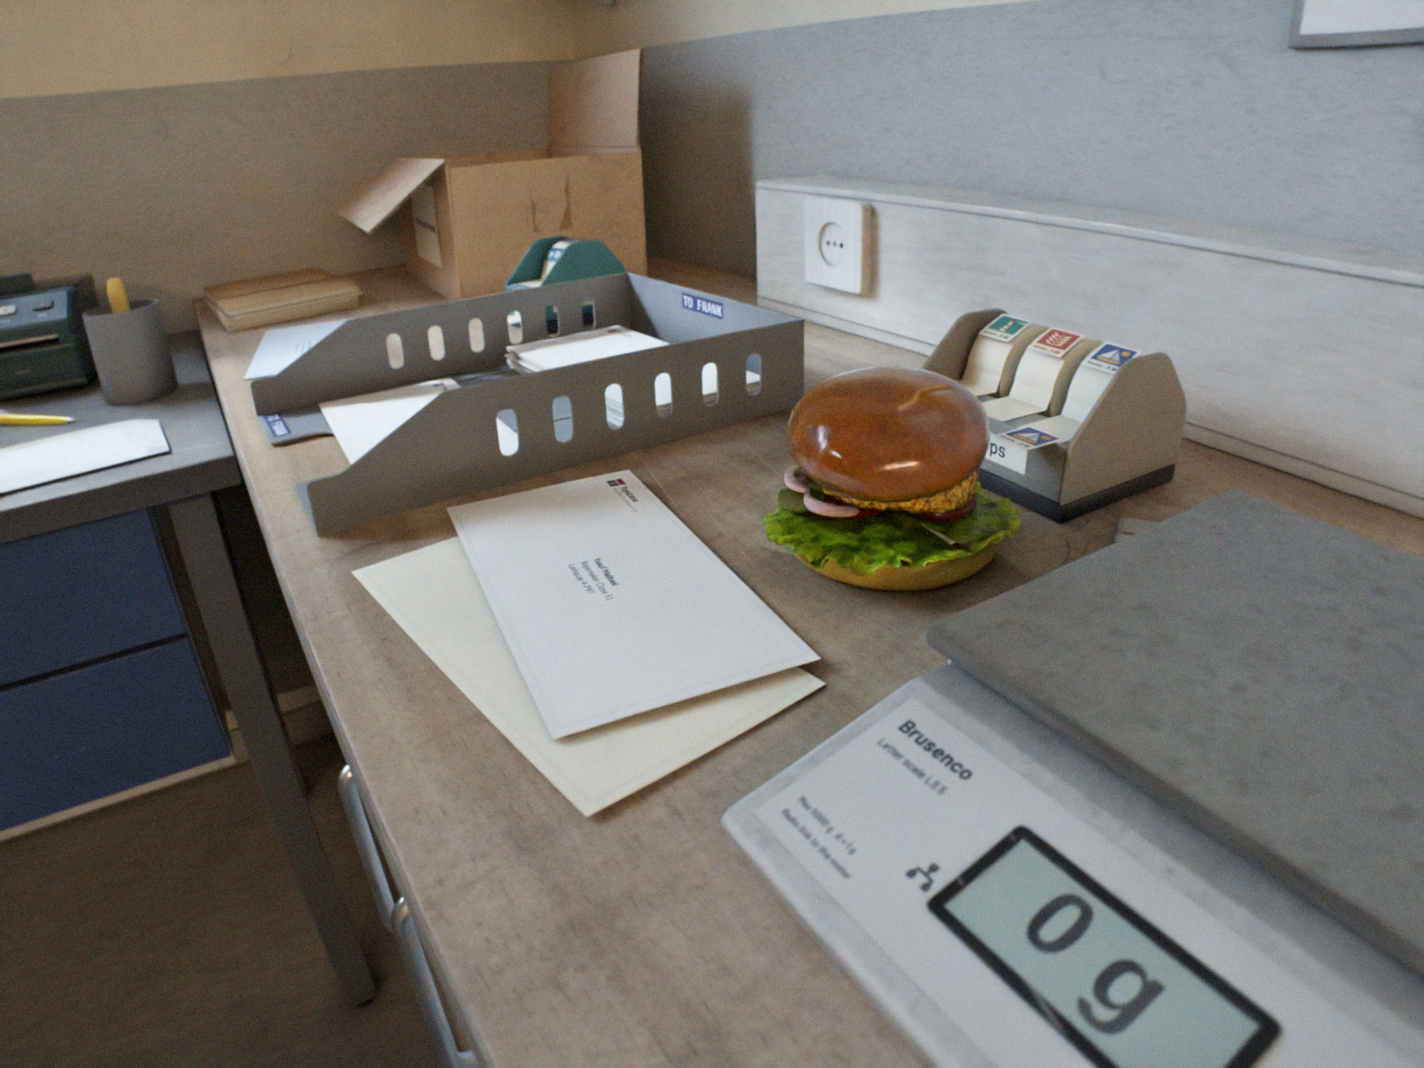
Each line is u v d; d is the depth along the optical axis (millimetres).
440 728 322
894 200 739
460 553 447
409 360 722
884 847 228
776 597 403
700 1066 199
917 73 813
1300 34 514
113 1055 957
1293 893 187
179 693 770
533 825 276
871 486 381
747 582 416
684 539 447
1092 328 607
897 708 268
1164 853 202
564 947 232
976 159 785
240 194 1192
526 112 1382
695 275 1140
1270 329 494
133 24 1044
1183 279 536
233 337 950
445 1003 837
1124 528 428
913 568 382
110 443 735
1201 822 199
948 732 255
